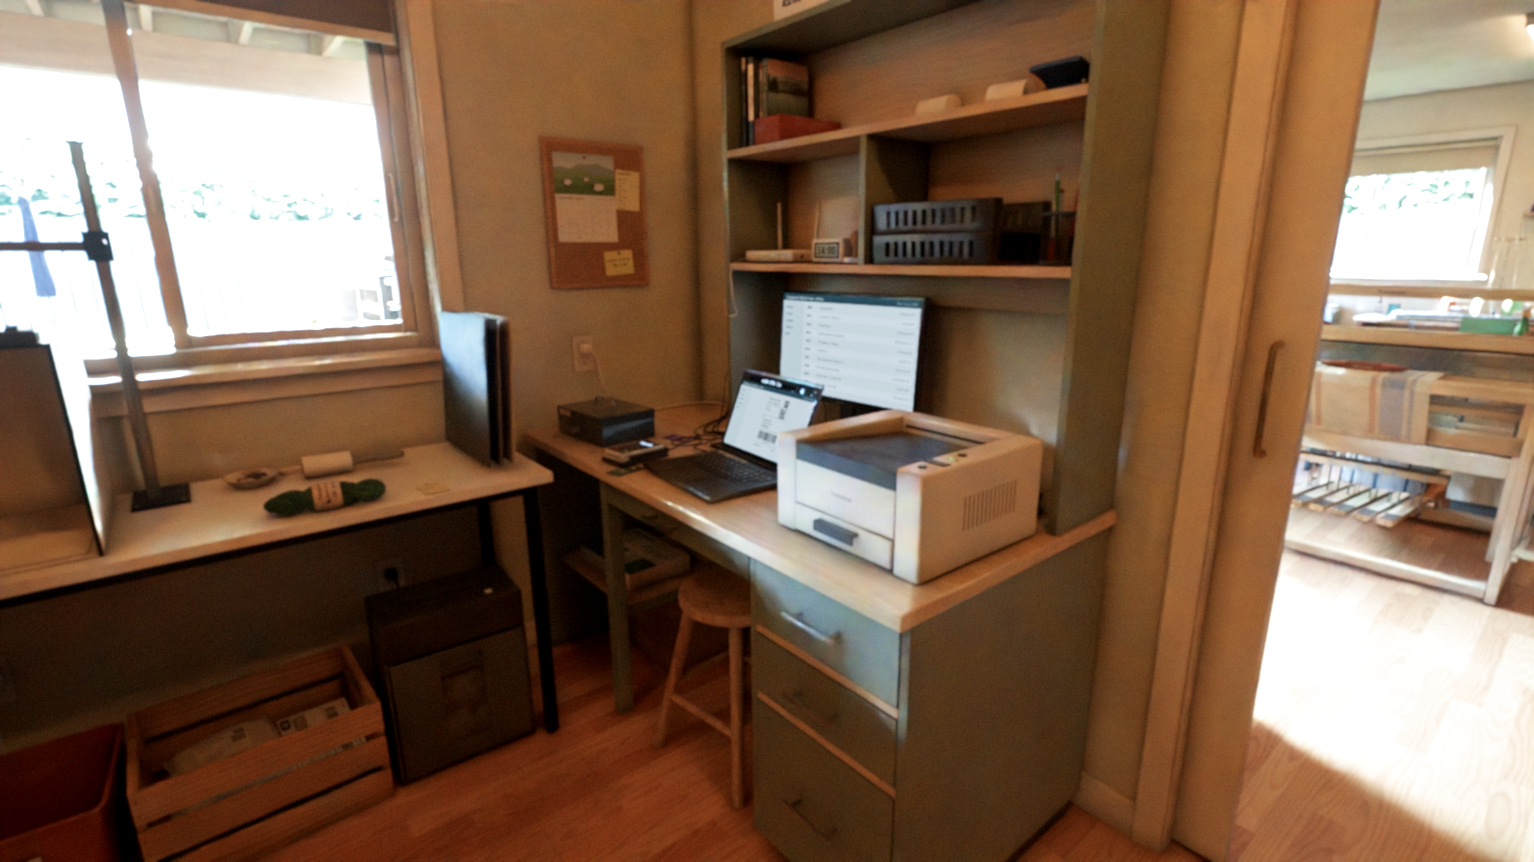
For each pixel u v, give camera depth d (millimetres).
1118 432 1434
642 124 2298
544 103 2091
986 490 1208
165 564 1335
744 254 2015
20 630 1578
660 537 2419
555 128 2124
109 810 1422
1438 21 3727
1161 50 1264
